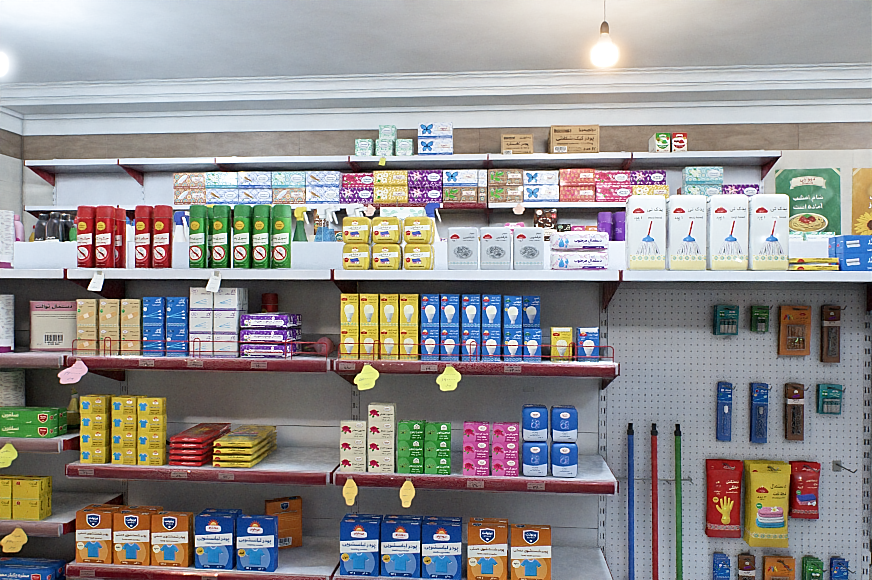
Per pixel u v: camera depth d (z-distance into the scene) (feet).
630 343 9.007
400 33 13.782
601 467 8.395
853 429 8.755
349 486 7.961
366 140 16.441
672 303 8.956
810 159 16.764
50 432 8.469
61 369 9.753
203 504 9.568
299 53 14.971
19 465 9.818
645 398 8.993
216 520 8.272
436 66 15.785
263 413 9.484
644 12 12.676
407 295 8.057
